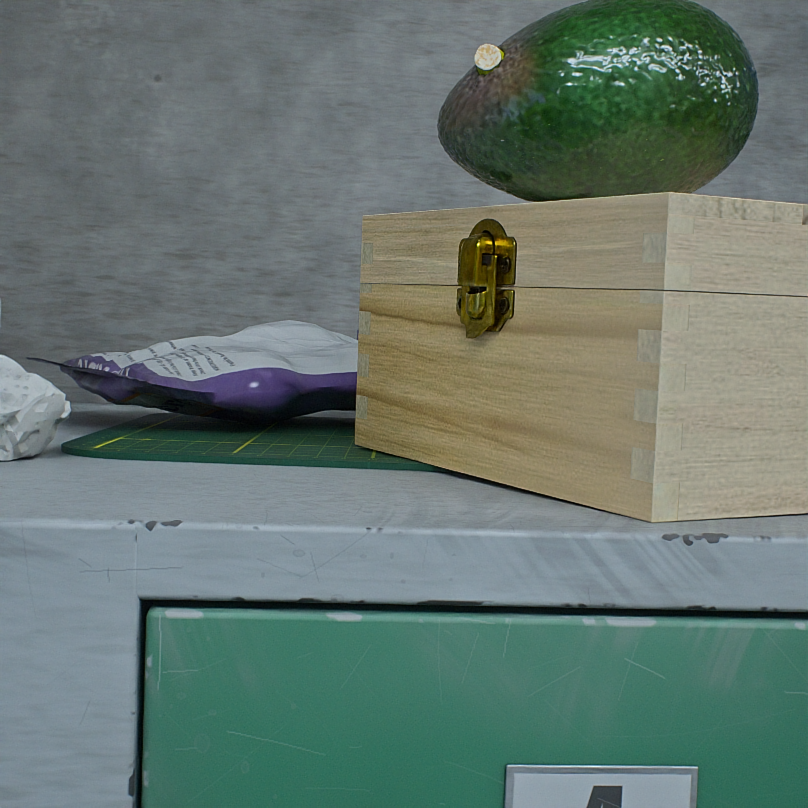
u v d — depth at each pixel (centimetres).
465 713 33.7
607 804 34.0
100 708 32.8
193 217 76.7
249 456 46.8
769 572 34.2
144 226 76.5
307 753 33.4
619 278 36.8
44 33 75.3
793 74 79.2
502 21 77.5
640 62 39.2
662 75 39.1
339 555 33.2
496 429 42.5
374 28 76.9
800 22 79.0
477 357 43.4
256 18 76.3
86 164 76.0
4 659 32.6
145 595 32.8
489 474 42.8
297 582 33.1
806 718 34.4
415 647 33.4
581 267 38.4
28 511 33.5
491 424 42.7
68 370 63.8
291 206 77.1
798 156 79.5
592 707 33.9
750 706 34.3
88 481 40.0
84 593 32.6
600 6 40.5
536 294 40.4
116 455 46.5
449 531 33.4
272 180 76.9
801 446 38.1
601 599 33.8
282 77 76.6
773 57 79.0
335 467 46.5
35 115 75.6
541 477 40.2
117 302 76.6
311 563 33.1
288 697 33.2
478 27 77.4
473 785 33.8
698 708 34.2
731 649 34.2
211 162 76.6
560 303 39.3
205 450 48.4
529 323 40.8
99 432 54.2
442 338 45.4
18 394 44.2
